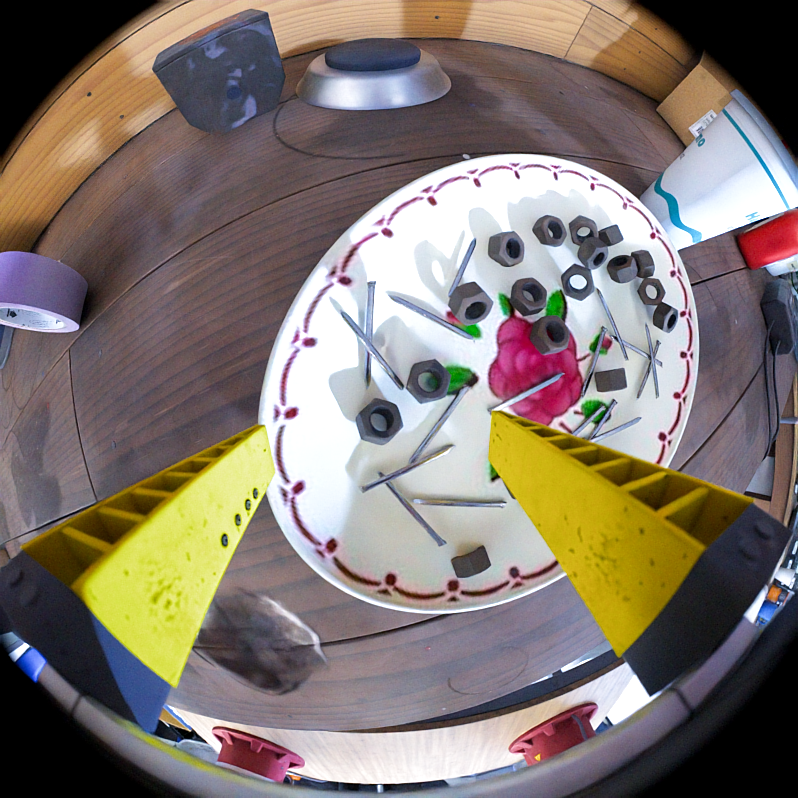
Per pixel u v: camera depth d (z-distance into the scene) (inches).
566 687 9.68
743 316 6.27
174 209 5.30
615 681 9.36
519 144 5.76
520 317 5.25
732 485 6.04
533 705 9.13
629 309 5.39
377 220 4.41
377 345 5.04
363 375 5.01
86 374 5.10
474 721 9.00
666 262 4.97
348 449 4.95
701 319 5.99
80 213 5.02
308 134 5.50
